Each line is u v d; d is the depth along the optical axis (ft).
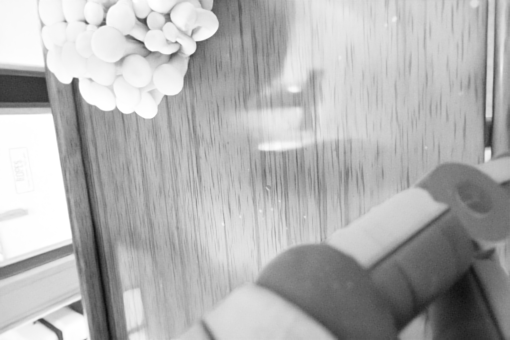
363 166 0.567
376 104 0.538
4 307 1.678
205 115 0.762
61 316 5.985
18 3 4.950
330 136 0.593
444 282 0.169
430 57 0.483
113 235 1.087
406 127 0.517
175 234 0.897
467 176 0.202
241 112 0.700
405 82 0.508
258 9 0.636
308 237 0.654
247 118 0.693
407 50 0.499
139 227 0.992
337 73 0.567
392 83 0.519
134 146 0.941
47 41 0.611
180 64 0.659
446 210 0.183
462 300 0.190
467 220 0.184
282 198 0.675
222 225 0.787
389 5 0.503
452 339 0.167
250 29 0.654
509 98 0.438
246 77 0.678
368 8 0.521
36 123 5.187
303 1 0.582
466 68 0.460
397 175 0.537
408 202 0.186
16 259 1.973
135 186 0.970
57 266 1.883
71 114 1.073
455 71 0.468
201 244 0.841
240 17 0.663
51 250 2.083
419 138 0.509
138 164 0.944
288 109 0.633
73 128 1.079
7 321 1.694
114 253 1.102
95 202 1.121
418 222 0.176
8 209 4.902
